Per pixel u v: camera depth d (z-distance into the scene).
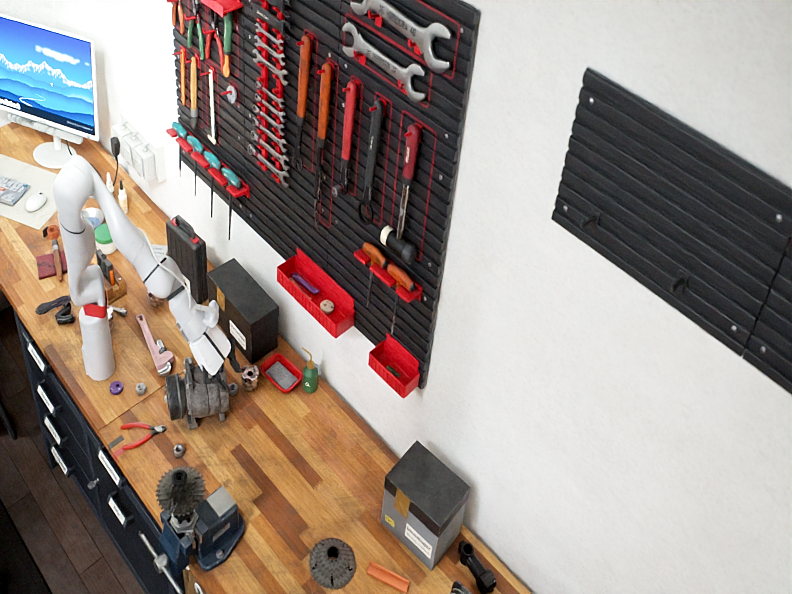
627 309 1.566
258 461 2.267
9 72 3.003
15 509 3.015
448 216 1.843
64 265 2.723
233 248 2.734
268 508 2.161
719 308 1.384
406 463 2.106
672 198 1.385
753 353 1.357
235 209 2.571
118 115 3.103
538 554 2.036
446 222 1.848
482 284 1.859
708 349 1.452
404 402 2.264
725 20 1.228
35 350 2.576
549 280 1.698
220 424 2.343
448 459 2.196
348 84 1.895
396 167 1.903
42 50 2.913
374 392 2.364
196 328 2.090
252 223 2.517
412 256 1.922
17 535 2.936
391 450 2.357
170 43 2.591
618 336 1.606
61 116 3.013
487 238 1.796
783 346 1.305
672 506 1.645
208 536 1.948
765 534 1.487
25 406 3.373
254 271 2.674
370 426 2.443
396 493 2.060
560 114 1.533
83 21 3.068
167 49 2.620
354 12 1.834
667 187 1.376
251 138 2.308
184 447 2.267
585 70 1.429
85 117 2.979
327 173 2.136
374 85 1.867
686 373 1.508
